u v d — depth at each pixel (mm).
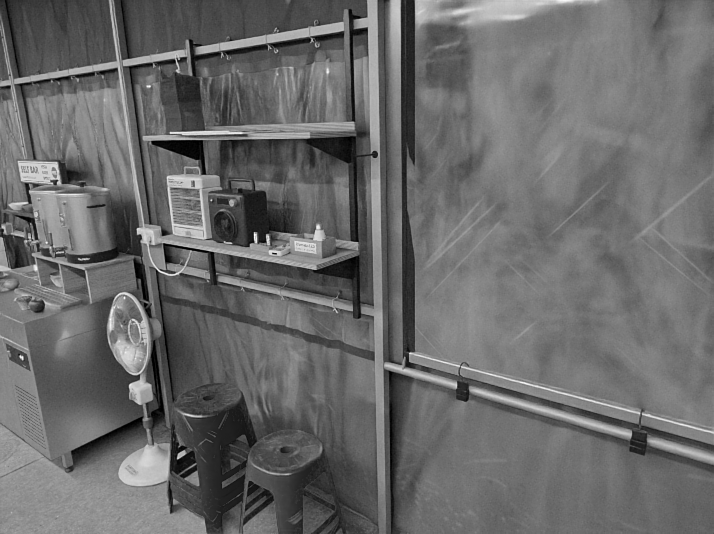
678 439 1503
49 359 2522
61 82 3025
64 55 2984
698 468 1488
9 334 2546
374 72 1736
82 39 2840
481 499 1961
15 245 3941
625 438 1521
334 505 2224
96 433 2764
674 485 1536
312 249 1818
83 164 3109
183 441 2230
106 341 2742
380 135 1784
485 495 1947
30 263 3852
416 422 2071
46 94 3154
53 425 2578
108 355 2761
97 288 2677
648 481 1579
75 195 2579
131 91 2613
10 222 3918
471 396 1888
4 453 2884
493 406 1840
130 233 2964
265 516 2361
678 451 1443
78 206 2597
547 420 1736
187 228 2317
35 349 2464
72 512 2420
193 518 2361
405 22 1671
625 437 1520
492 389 1826
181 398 2316
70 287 2843
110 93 2773
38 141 3361
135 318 2619
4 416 2871
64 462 2690
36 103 3257
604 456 1648
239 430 2287
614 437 1608
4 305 2662
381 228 1863
